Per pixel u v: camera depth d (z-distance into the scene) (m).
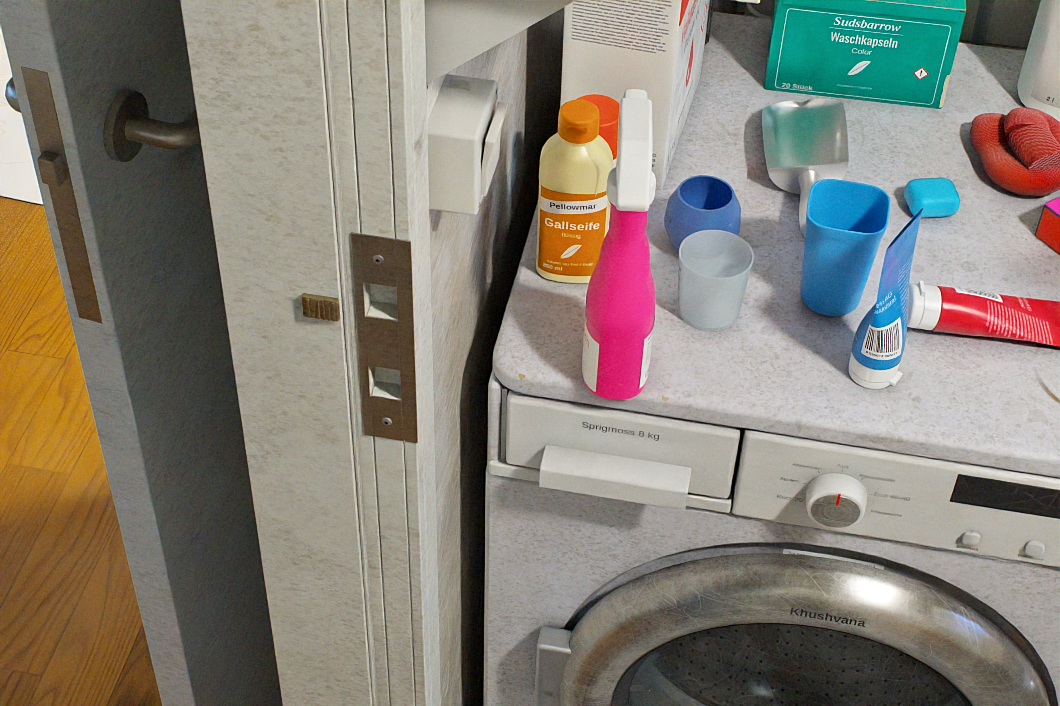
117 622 2.135
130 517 1.412
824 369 1.294
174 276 1.318
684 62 1.418
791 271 1.376
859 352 1.260
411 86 0.942
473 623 1.663
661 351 1.304
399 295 1.038
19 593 2.164
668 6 1.318
